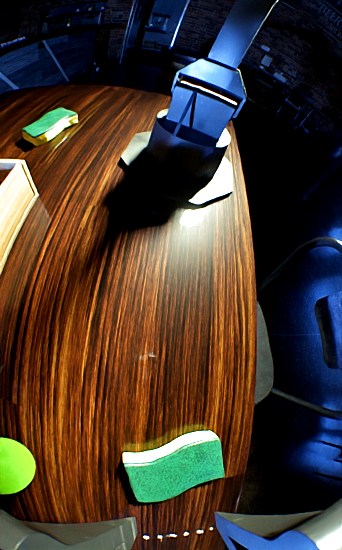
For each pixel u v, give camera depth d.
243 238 0.298
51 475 0.100
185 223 0.273
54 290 0.187
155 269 0.234
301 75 2.486
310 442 1.041
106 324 0.194
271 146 2.508
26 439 0.111
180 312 0.225
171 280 0.236
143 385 0.182
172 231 0.261
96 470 0.124
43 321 0.171
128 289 0.215
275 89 2.961
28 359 0.150
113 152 0.284
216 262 0.265
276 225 1.742
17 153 0.225
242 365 0.223
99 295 0.202
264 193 1.880
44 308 0.176
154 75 2.603
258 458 0.909
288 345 1.309
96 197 0.244
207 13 1.497
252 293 0.266
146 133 0.314
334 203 2.588
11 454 0.079
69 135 0.272
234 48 0.126
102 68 2.328
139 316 0.209
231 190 0.318
